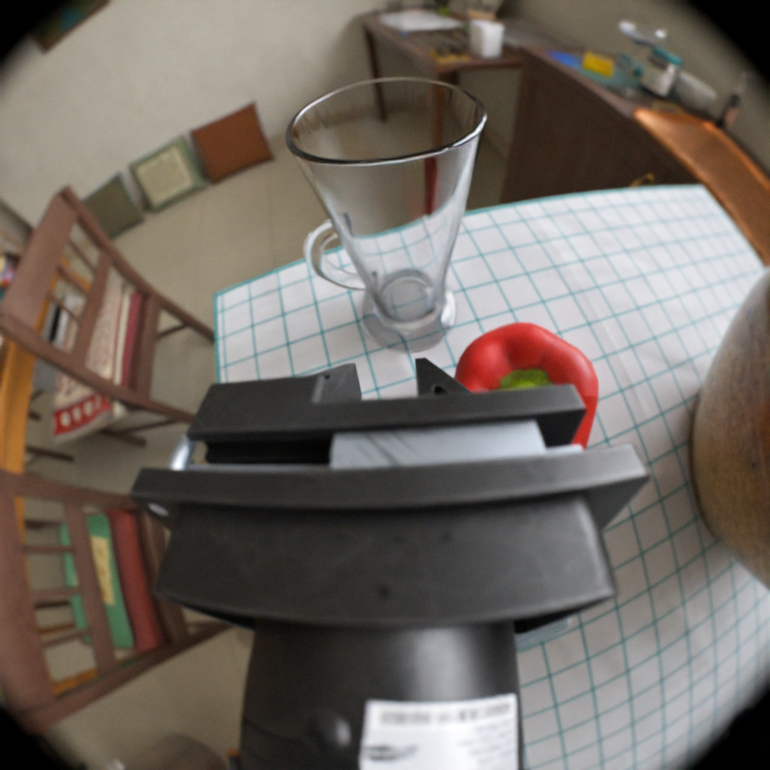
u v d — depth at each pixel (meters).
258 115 1.572
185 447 0.070
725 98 0.301
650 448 0.178
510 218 0.255
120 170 1.527
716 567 0.138
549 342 0.143
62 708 0.201
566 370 0.136
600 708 0.123
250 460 0.073
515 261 0.239
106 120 1.177
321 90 1.523
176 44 0.968
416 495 0.050
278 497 0.053
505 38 0.700
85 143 1.229
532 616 0.072
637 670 0.128
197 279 1.495
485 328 0.224
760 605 0.112
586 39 0.576
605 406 0.193
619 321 0.210
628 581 0.153
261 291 0.264
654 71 0.331
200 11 0.845
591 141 0.494
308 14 1.044
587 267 0.229
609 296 0.218
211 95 1.341
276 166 1.732
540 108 0.587
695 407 0.169
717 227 0.225
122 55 0.876
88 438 1.302
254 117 1.512
